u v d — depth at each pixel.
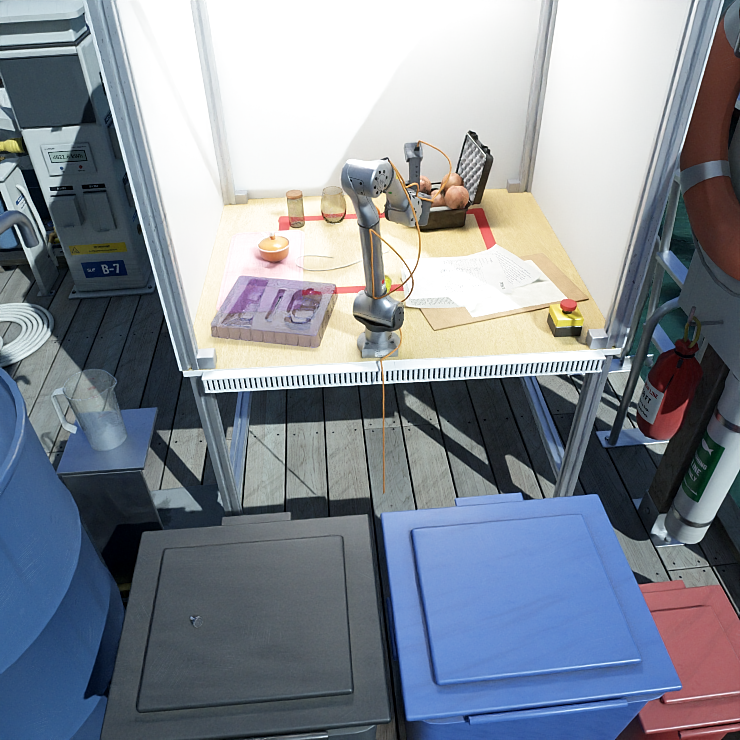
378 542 2.018
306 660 1.036
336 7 1.864
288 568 1.168
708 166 1.415
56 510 1.086
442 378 1.553
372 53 1.953
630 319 1.511
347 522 1.261
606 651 1.038
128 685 1.021
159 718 0.981
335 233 2.032
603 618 1.082
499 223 2.067
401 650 1.061
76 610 1.136
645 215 1.335
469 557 1.179
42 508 1.029
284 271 1.855
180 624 1.086
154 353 2.786
